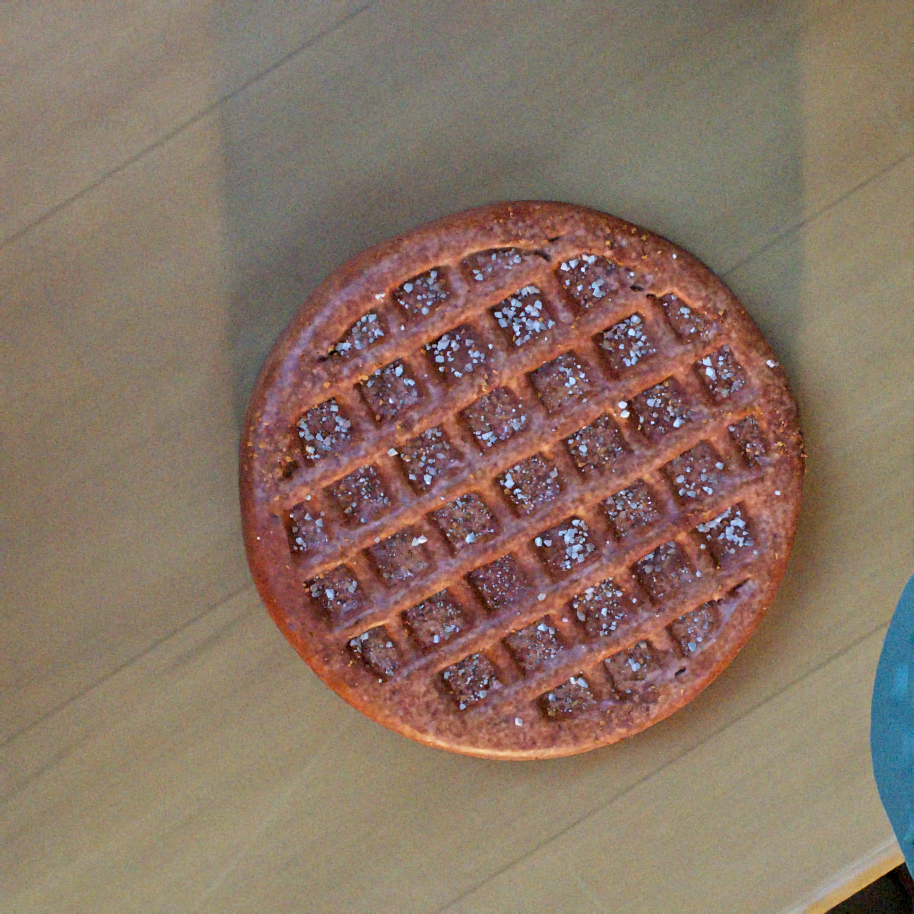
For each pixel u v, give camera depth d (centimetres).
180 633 17.6
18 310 16.8
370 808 18.2
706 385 16.9
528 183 17.1
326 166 16.8
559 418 16.7
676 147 17.1
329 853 18.2
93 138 16.6
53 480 17.2
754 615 17.3
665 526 17.0
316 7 16.5
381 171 16.9
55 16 16.3
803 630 18.3
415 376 16.6
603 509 17.0
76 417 17.1
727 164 17.2
